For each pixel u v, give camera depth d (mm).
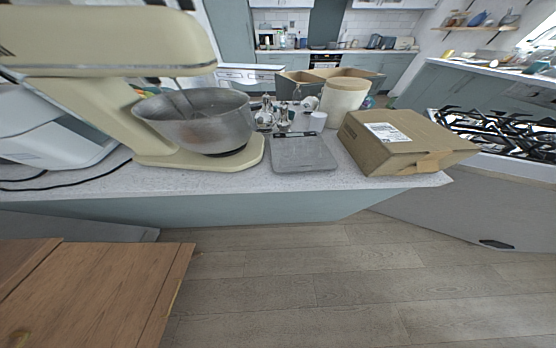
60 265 318
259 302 762
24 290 273
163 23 145
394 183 323
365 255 923
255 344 660
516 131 587
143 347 488
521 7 1402
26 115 262
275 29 2222
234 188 309
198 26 174
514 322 713
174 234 1013
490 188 501
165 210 555
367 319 719
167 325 702
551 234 579
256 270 863
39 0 556
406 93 2106
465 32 1823
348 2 2150
